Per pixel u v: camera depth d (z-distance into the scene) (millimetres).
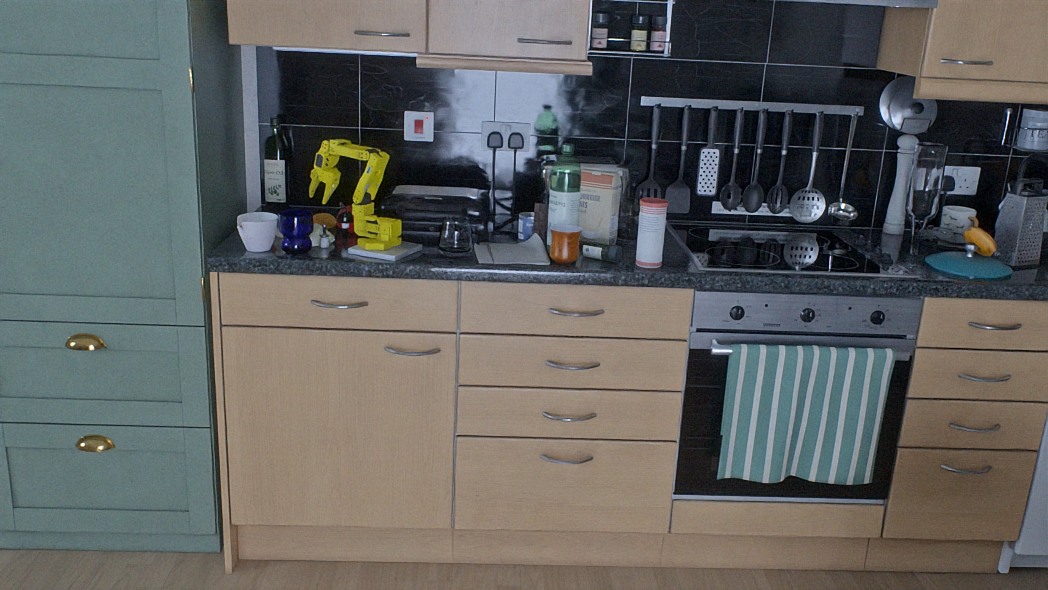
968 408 2606
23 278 2473
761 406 2495
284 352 2476
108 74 2322
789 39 2860
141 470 2649
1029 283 2515
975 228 2601
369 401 2527
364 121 2880
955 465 2657
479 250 2552
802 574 2800
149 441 2615
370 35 2474
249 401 2512
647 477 2628
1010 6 2549
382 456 2576
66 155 2384
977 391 2591
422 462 2586
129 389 2576
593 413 2564
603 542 2764
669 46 2792
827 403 2502
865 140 2961
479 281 2442
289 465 2572
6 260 2457
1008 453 2652
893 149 2973
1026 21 2563
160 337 2527
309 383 2504
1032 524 2727
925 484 2671
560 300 2465
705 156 2955
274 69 2824
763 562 2806
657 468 2621
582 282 2431
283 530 2709
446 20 2500
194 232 2447
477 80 2858
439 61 2518
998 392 2595
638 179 2968
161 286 2494
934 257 2654
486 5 2493
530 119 2899
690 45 2853
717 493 2652
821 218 3030
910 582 2788
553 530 2666
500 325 2478
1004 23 2562
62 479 2647
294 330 2460
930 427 2618
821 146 2961
